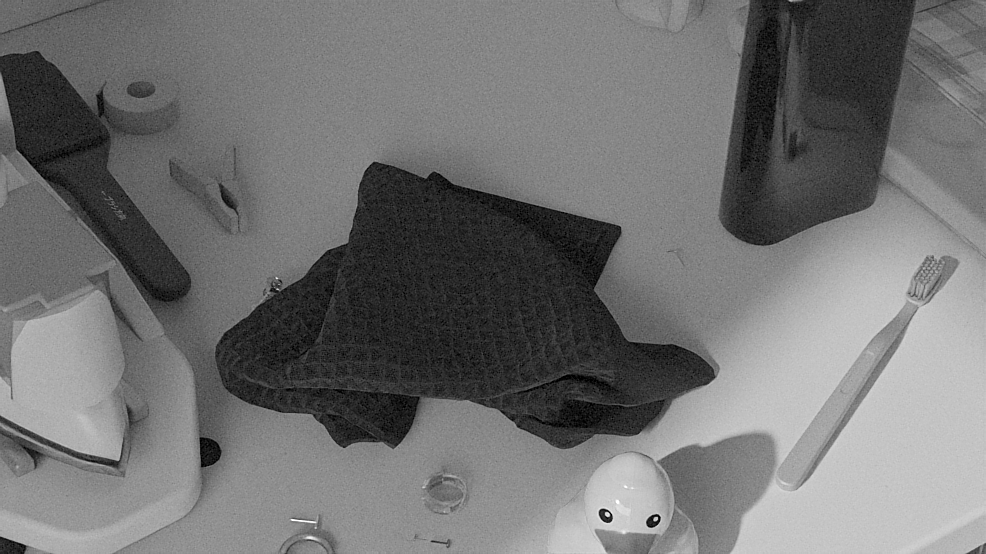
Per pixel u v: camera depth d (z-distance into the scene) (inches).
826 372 43.42
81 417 38.07
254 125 48.41
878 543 40.03
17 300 36.84
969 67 49.58
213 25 51.22
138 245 44.36
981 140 47.80
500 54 50.96
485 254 44.19
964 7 51.53
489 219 44.97
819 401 42.78
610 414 41.73
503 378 41.46
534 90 49.97
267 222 45.93
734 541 39.88
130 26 51.01
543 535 39.73
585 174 47.75
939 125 48.12
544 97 49.79
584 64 50.85
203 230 45.62
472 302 42.98
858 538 40.10
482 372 41.59
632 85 50.33
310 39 51.00
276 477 40.44
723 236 46.42
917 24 50.85
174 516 39.00
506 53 51.01
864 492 40.99
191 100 48.98
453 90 49.80
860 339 44.21
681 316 44.44
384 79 49.97
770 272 45.63
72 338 37.64
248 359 41.30
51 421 38.32
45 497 38.54
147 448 39.60
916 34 50.48
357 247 43.24
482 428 41.71
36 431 38.68
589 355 41.30
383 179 45.60
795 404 42.68
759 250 46.14
